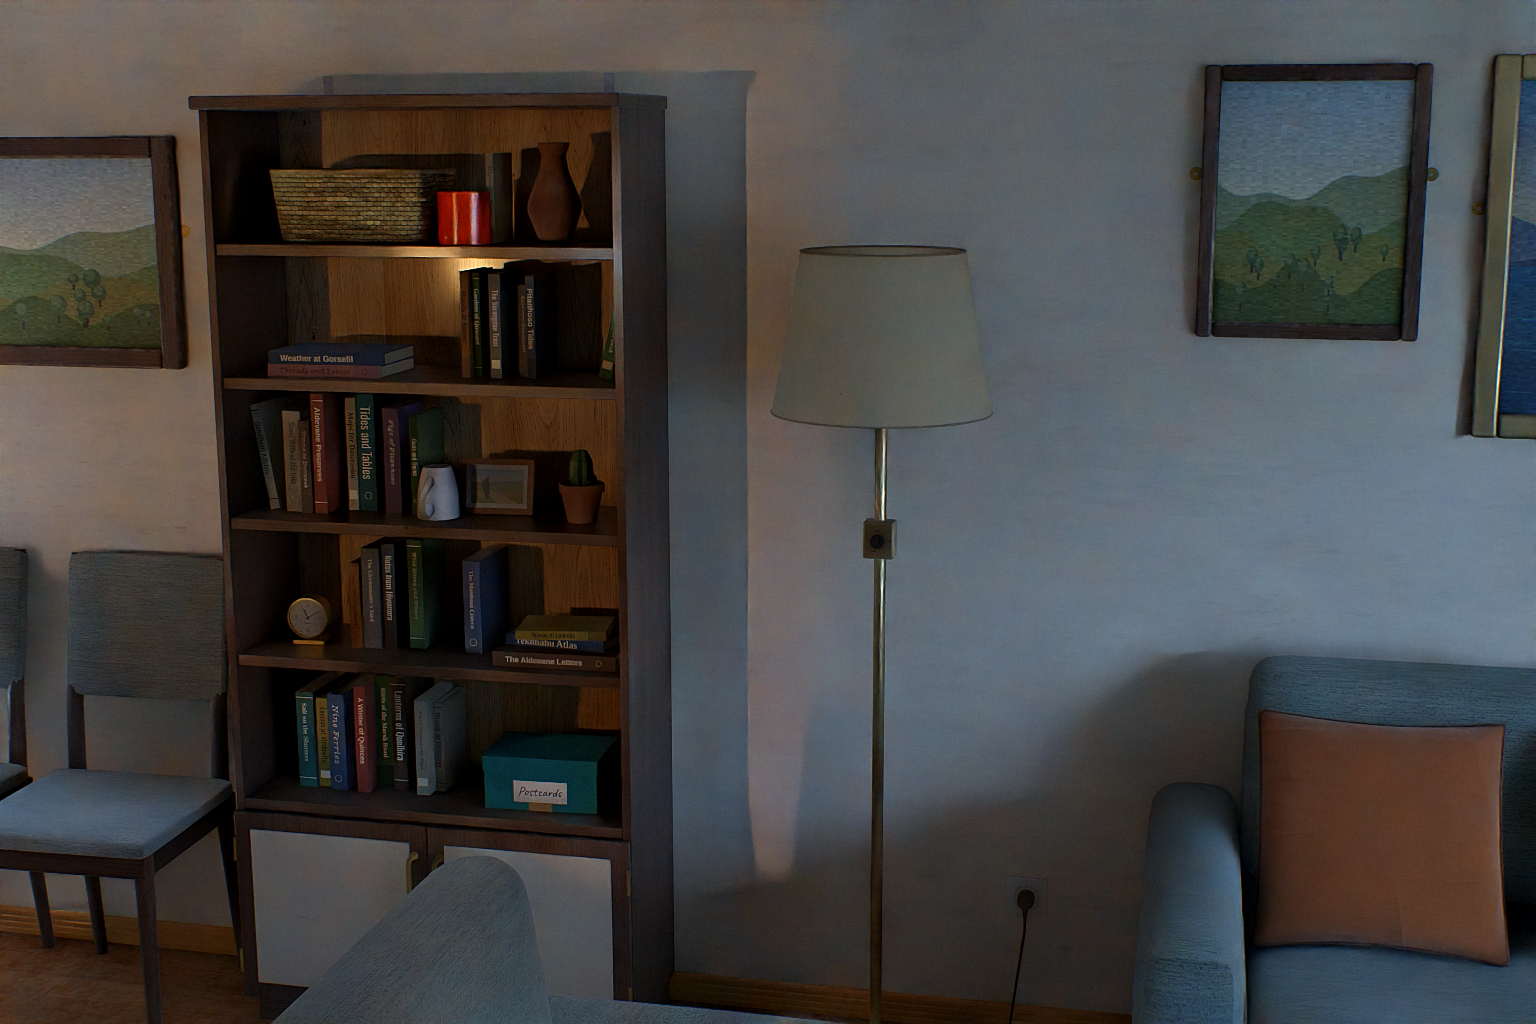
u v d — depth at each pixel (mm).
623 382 3578
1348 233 3535
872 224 3743
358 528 3762
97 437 4209
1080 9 3582
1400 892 3230
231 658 3870
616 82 3804
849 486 3850
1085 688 3818
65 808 3960
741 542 3922
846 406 3318
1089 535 3760
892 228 3735
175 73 4010
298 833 3888
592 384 3652
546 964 3815
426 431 3861
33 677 4359
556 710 4050
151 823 3864
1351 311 3559
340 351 3767
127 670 4174
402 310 3962
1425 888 3225
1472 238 3502
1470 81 3454
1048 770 3866
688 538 3946
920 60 3665
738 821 4037
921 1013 4015
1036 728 3855
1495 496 3576
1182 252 3622
